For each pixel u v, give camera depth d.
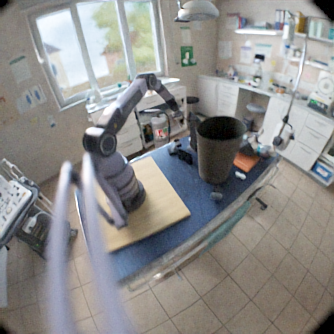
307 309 0.479
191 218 0.592
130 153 2.017
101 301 0.062
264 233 1.095
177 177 0.774
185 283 0.925
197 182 0.732
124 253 0.508
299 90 1.375
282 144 0.857
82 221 0.629
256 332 0.515
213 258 1.040
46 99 1.368
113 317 0.054
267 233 1.087
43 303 0.751
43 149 1.695
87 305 0.805
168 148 0.938
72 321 0.054
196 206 0.631
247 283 0.823
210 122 0.649
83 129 1.912
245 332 0.541
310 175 1.391
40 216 1.020
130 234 0.552
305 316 0.445
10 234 0.574
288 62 1.294
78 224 1.413
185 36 1.788
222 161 0.565
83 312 0.754
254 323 0.573
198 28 1.773
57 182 1.967
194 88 2.552
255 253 0.987
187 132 2.520
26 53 0.920
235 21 1.532
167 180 0.748
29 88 1.173
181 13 0.398
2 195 0.741
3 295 0.659
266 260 0.914
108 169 0.477
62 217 0.130
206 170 0.647
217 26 1.850
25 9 0.577
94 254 0.090
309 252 0.817
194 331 0.632
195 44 1.960
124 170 0.520
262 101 2.040
